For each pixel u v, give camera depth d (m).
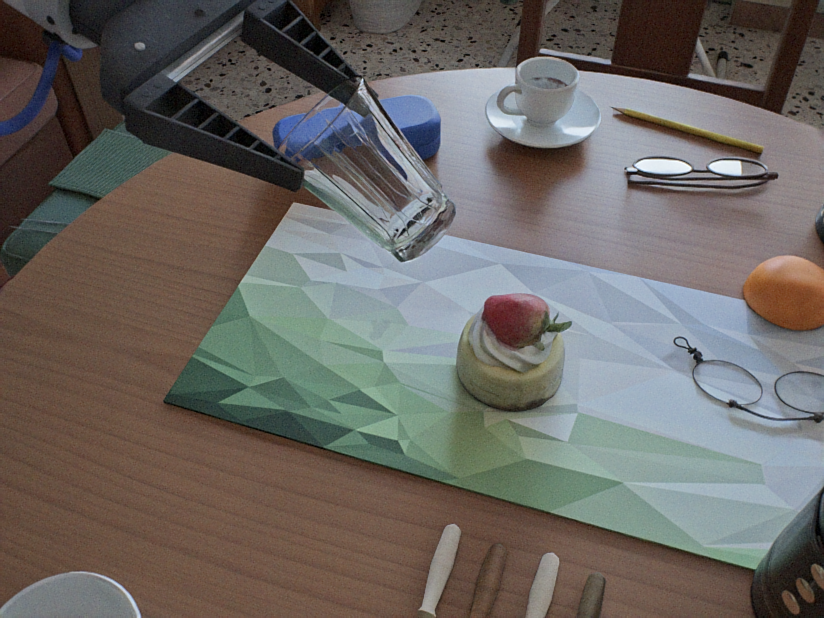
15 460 0.551
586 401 0.577
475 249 0.685
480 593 0.473
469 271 0.667
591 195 0.736
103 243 0.700
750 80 2.222
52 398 0.587
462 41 2.375
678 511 0.517
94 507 0.527
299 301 0.647
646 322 0.627
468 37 2.390
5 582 0.491
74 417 0.576
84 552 0.505
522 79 0.785
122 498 0.531
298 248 0.688
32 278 0.672
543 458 0.546
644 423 0.564
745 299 0.641
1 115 1.432
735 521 0.512
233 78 2.253
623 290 0.651
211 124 0.431
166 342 0.623
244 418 0.571
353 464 0.547
